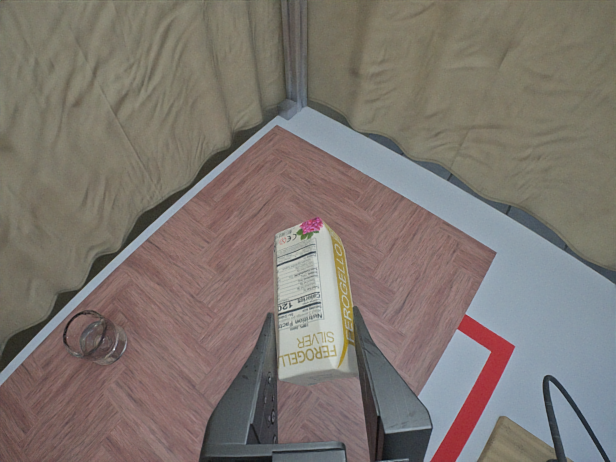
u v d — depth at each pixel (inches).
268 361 7.04
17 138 12.16
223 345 17.86
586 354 17.49
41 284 17.62
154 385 16.74
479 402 16.47
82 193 16.45
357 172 23.69
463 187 63.44
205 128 22.38
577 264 20.35
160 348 17.70
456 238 21.16
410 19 17.59
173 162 20.90
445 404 16.47
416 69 19.79
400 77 20.90
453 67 17.68
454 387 16.88
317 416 16.18
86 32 12.56
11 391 16.11
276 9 20.63
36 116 12.60
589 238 19.36
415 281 19.73
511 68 16.14
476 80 17.91
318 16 21.16
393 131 24.61
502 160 19.89
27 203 14.53
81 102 14.33
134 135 17.75
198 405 16.33
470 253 20.64
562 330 18.24
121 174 18.77
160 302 18.97
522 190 21.06
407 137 23.59
